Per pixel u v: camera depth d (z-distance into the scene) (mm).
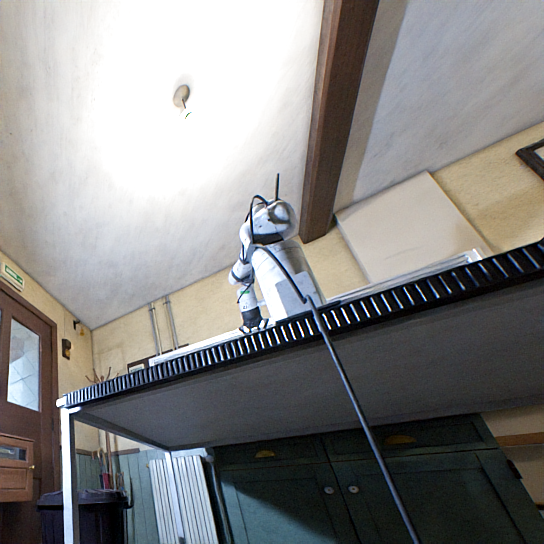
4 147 1501
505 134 1541
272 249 594
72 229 1977
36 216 1875
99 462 2408
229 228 2023
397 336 537
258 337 532
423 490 1164
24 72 1240
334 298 1387
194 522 1911
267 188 1764
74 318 2912
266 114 1415
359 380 755
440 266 1187
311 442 1428
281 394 840
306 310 525
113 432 1109
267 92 1337
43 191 1724
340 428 1245
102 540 1165
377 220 1783
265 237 620
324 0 1087
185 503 1980
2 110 1358
